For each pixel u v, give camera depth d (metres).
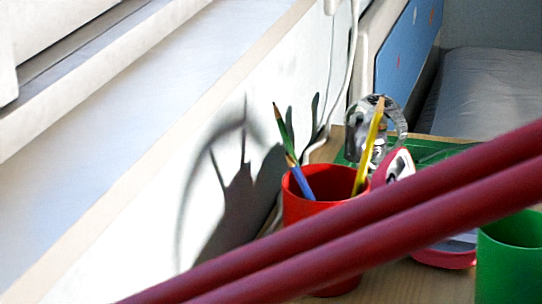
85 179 0.552
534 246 0.787
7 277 0.456
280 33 0.858
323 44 1.133
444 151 1.089
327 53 1.160
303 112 1.074
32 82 0.625
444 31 2.170
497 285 0.747
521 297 0.743
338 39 1.213
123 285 0.633
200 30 0.816
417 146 1.108
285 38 0.961
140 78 0.707
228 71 0.726
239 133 0.846
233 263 0.204
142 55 0.756
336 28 1.194
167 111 0.648
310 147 1.098
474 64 1.848
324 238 0.194
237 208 0.867
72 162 0.574
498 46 2.147
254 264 0.202
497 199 0.161
